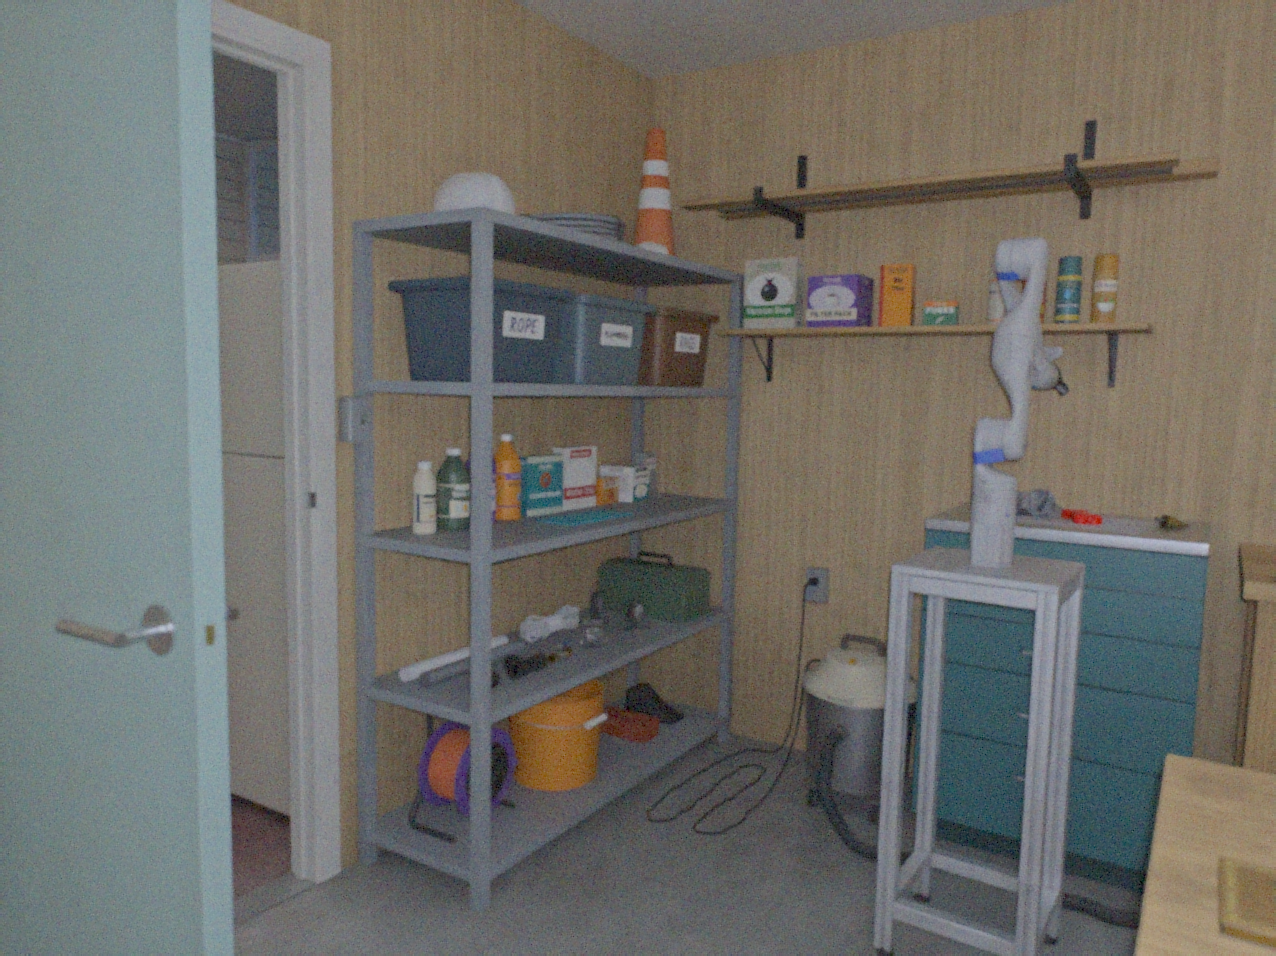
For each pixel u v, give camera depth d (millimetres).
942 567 2024
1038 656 1880
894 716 2068
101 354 1106
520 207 2872
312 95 2199
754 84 3245
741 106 3277
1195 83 2554
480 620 2187
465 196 2308
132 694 1127
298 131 2206
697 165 3386
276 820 2717
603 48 3152
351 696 2434
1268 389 2516
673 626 3087
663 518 2879
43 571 1208
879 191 2774
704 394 3051
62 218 1125
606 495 3105
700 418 3456
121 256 1071
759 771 3139
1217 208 2548
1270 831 1023
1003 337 2042
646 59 3249
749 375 3336
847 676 2777
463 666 2518
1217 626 2620
